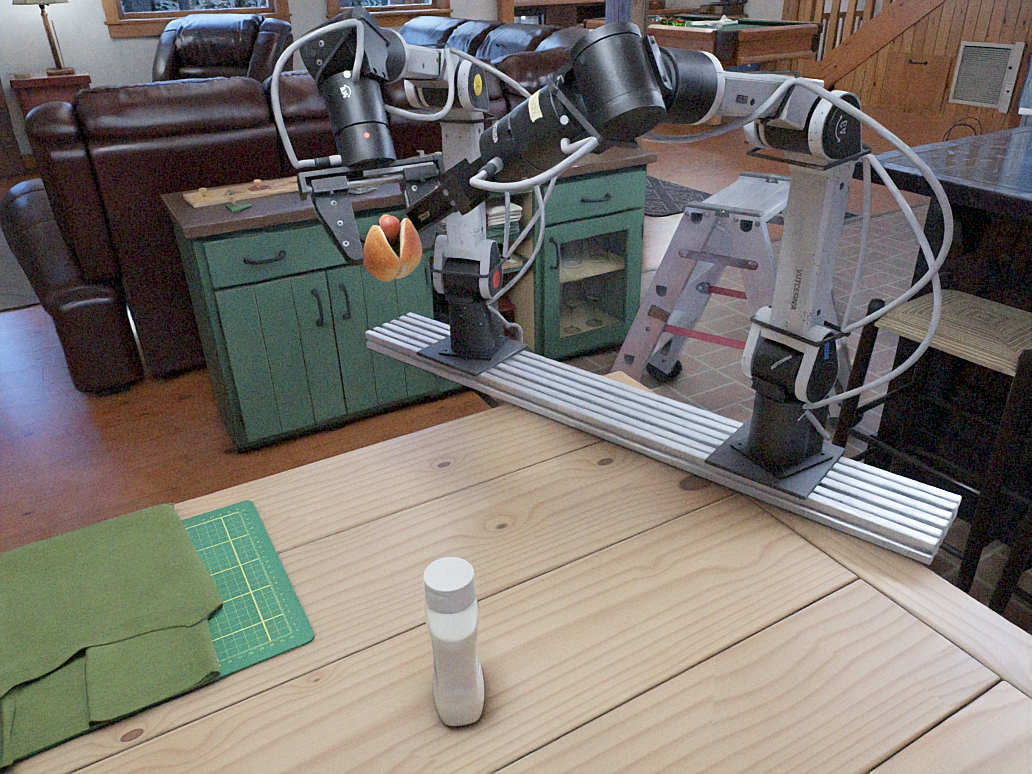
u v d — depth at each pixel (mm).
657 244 4223
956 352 1630
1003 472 1618
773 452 949
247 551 894
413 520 942
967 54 6920
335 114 798
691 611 802
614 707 704
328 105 805
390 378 2545
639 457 1052
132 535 906
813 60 8282
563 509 955
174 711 707
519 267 2673
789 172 5564
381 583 847
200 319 2396
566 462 1045
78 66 6031
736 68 9927
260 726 691
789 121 719
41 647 765
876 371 2889
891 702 700
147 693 716
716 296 3559
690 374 2897
